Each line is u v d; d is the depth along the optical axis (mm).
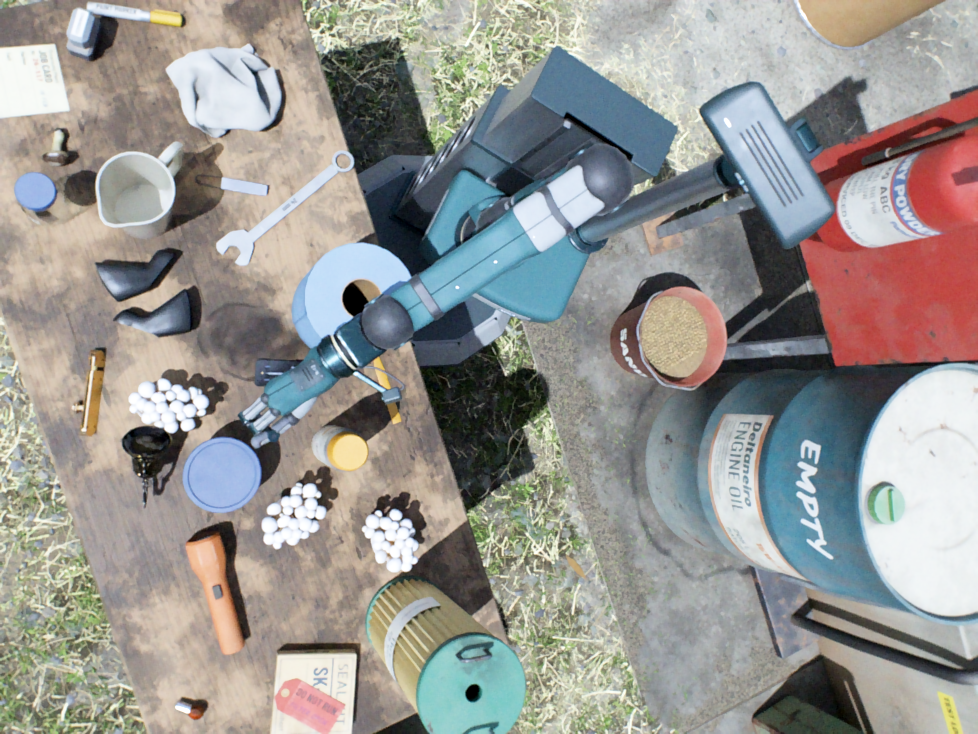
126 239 1332
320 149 1437
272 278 1401
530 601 2419
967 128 1422
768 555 2114
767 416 2082
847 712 2688
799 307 2764
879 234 1591
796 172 1044
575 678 2454
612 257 2553
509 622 2397
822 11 2745
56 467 1285
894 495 1725
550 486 2457
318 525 1335
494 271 1125
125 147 1338
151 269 1309
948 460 1828
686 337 2398
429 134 2390
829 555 1855
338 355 1137
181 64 1330
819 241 1956
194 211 1367
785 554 2011
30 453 2029
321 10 2308
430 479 1472
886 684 2464
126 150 1338
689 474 2327
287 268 1410
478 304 2143
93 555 1295
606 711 2480
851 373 2006
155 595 1321
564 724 2436
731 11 2740
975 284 1613
